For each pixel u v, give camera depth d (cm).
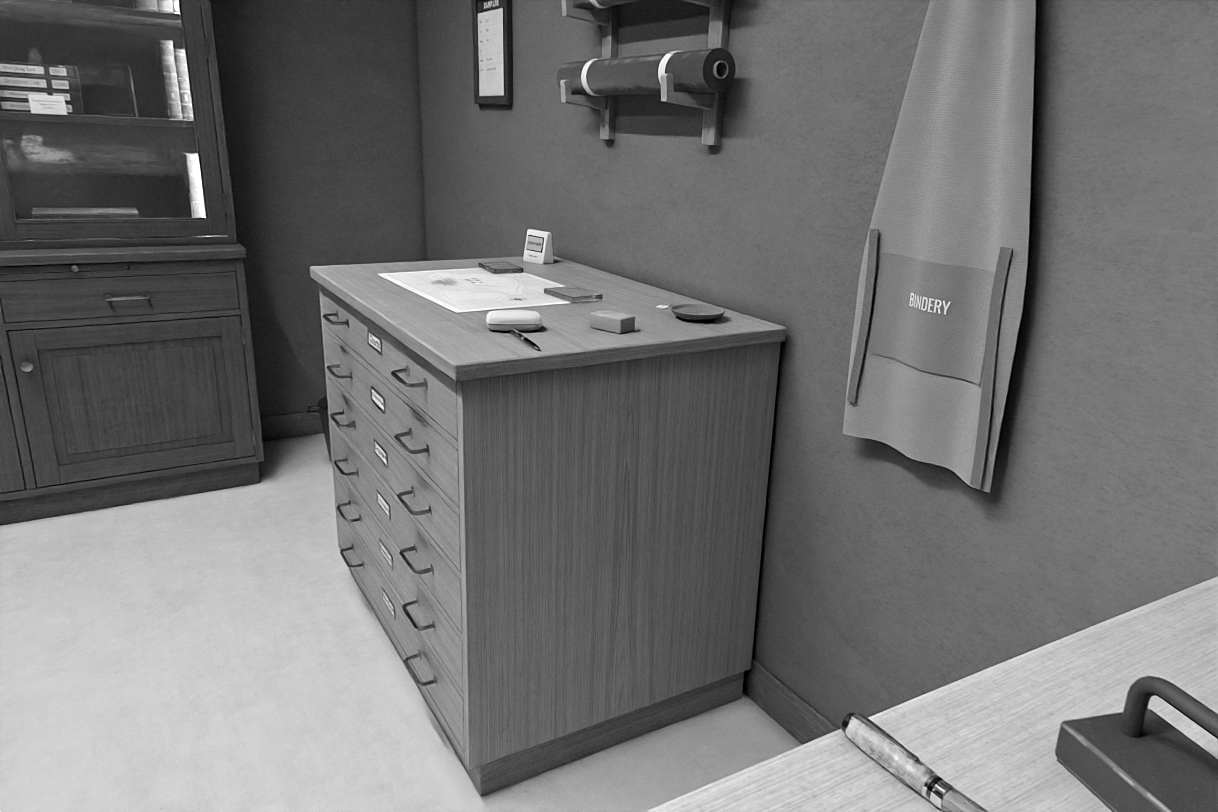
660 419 161.0
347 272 212.5
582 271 225.8
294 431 348.2
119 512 279.7
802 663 180.5
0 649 208.7
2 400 258.0
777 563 183.3
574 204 240.3
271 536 266.4
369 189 337.2
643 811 164.3
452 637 160.1
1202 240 105.9
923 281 135.0
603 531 161.6
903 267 140.1
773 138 167.7
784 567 181.4
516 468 148.2
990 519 136.3
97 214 280.8
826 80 154.1
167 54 270.3
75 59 279.0
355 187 334.4
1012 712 52.9
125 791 166.5
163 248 271.5
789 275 168.6
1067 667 57.6
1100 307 117.3
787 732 186.9
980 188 126.5
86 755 175.4
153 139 295.0
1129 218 112.7
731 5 173.5
